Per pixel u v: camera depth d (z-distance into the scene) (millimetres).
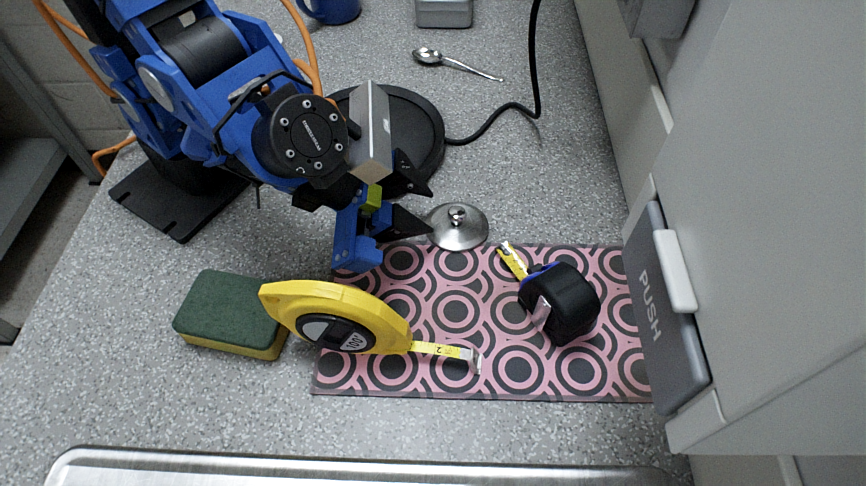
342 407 422
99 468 392
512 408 420
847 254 122
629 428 408
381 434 409
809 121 136
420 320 466
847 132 123
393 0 808
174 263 511
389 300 479
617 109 581
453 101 656
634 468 387
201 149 397
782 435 189
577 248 512
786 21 146
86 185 1795
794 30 143
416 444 404
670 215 225
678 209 217
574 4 794
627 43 550
